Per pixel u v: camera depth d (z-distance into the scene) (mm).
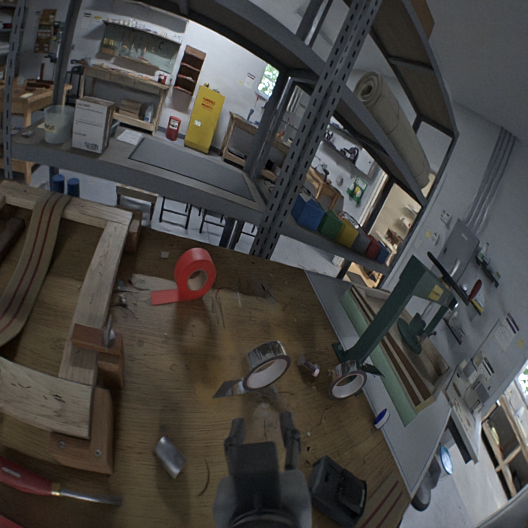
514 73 589
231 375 384
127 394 253
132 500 162
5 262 188
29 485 67
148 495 179
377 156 1142
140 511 159
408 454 417
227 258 633
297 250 3276
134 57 2935
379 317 478
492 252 1427
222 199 615
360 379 446
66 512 93
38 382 131
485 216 1497
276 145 4697
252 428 330
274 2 2785
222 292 526
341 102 726
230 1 338
